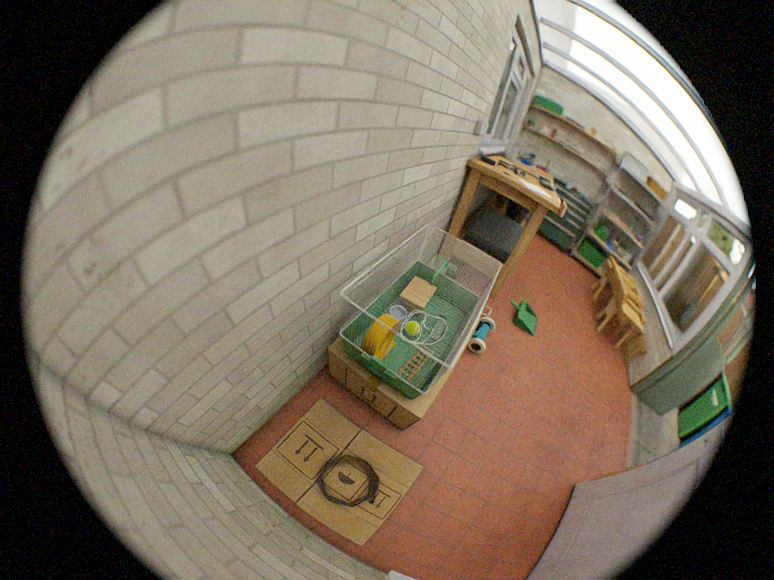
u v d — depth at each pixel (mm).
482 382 1210
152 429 294
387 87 420
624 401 1135
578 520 446
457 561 484
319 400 1001
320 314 818
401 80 432
